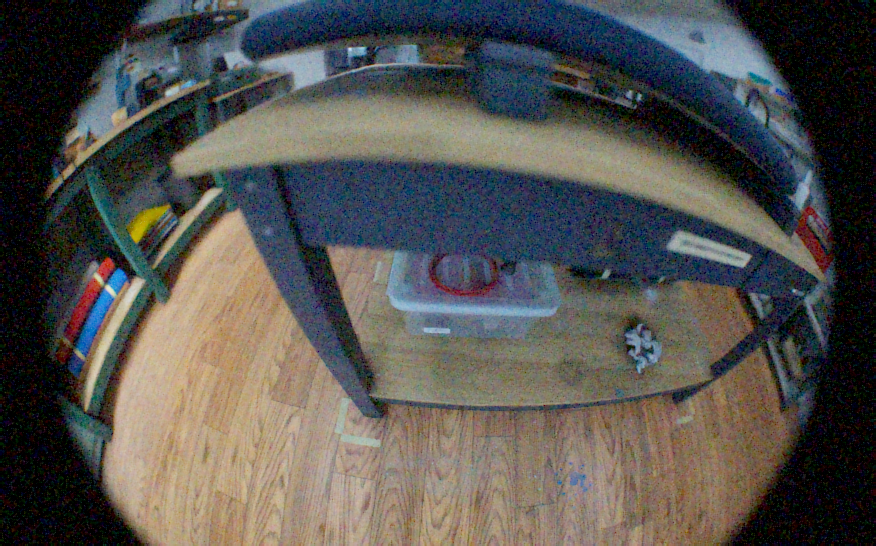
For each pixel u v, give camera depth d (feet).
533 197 0.633
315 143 0.432
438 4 0.412
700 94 0.372
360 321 3.183
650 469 1.861
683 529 1.127
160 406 1.926
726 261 0.679
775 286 0.702
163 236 3.033
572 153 0.414
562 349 2.162
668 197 0.435
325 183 0.639
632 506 1.602
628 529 1.413
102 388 1.364
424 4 0.414
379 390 1.873
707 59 3.935
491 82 0.454
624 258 0.603
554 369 2.033
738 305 3.567
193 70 3.432
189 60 3.123
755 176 0.681
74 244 1.507
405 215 0.705
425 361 2.062
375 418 2.409
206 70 3.868
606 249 0.720
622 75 0.459
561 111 0.687
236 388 2.389
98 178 1.287
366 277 3.666
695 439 1.957
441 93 0.686
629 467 1.940
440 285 1.814
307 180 0.632
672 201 0.439
